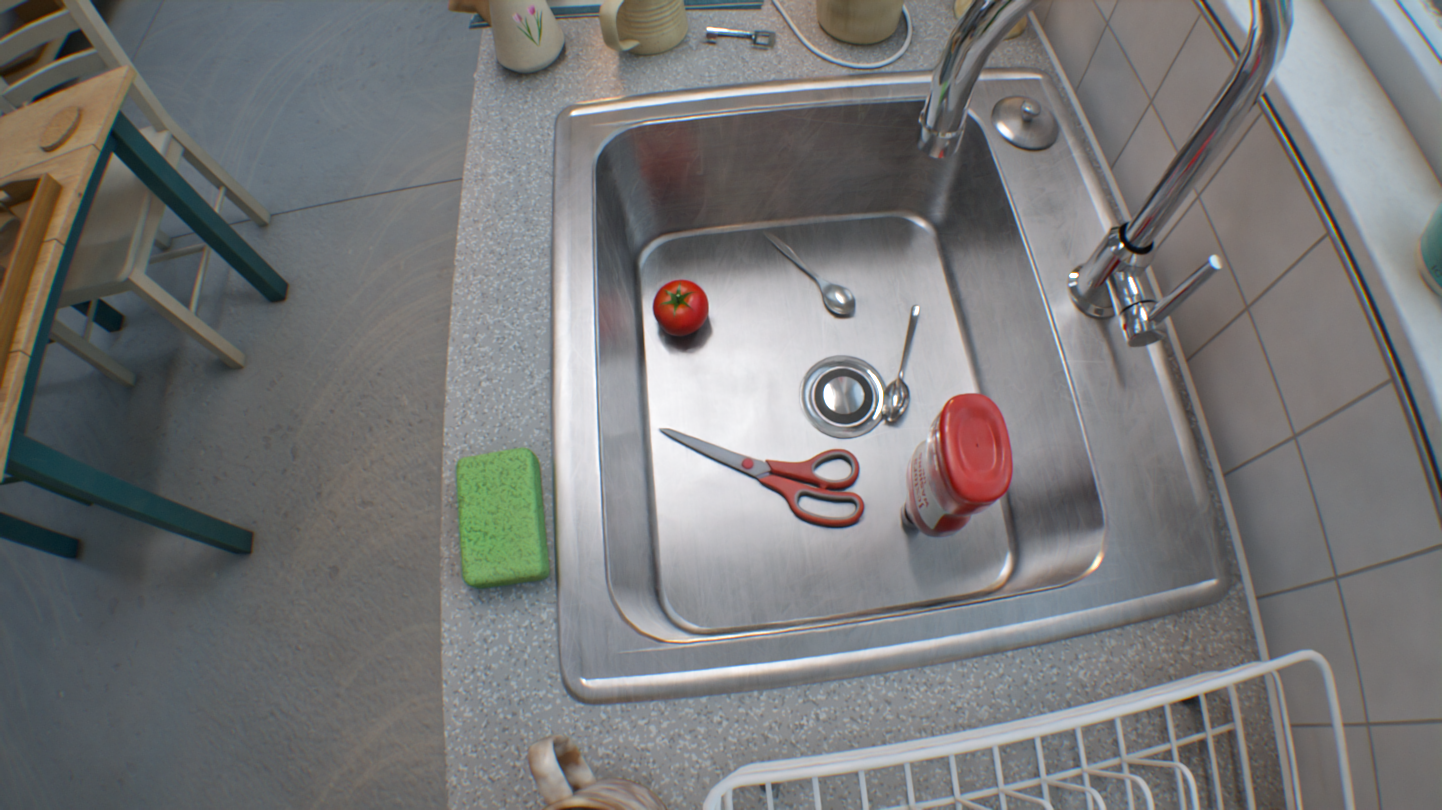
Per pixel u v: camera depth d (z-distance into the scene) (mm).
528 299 595
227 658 1320
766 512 689
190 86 2061
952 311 769
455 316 591
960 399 489
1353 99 380
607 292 636
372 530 1435
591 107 675
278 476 1487
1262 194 426
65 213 901
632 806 377
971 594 648
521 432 548
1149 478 513
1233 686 426
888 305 774
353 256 1720
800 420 725
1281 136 395
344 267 1708
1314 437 400
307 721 1271
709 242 813
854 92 674
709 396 738
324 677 1309
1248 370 466
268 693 1292
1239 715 417
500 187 644
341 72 2013
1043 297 581
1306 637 407
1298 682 412
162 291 1316
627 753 452
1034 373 607
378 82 1979
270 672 1310
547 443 543
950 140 371
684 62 701
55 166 949
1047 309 576
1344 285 361
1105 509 507
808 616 648
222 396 1574
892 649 472
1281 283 420
